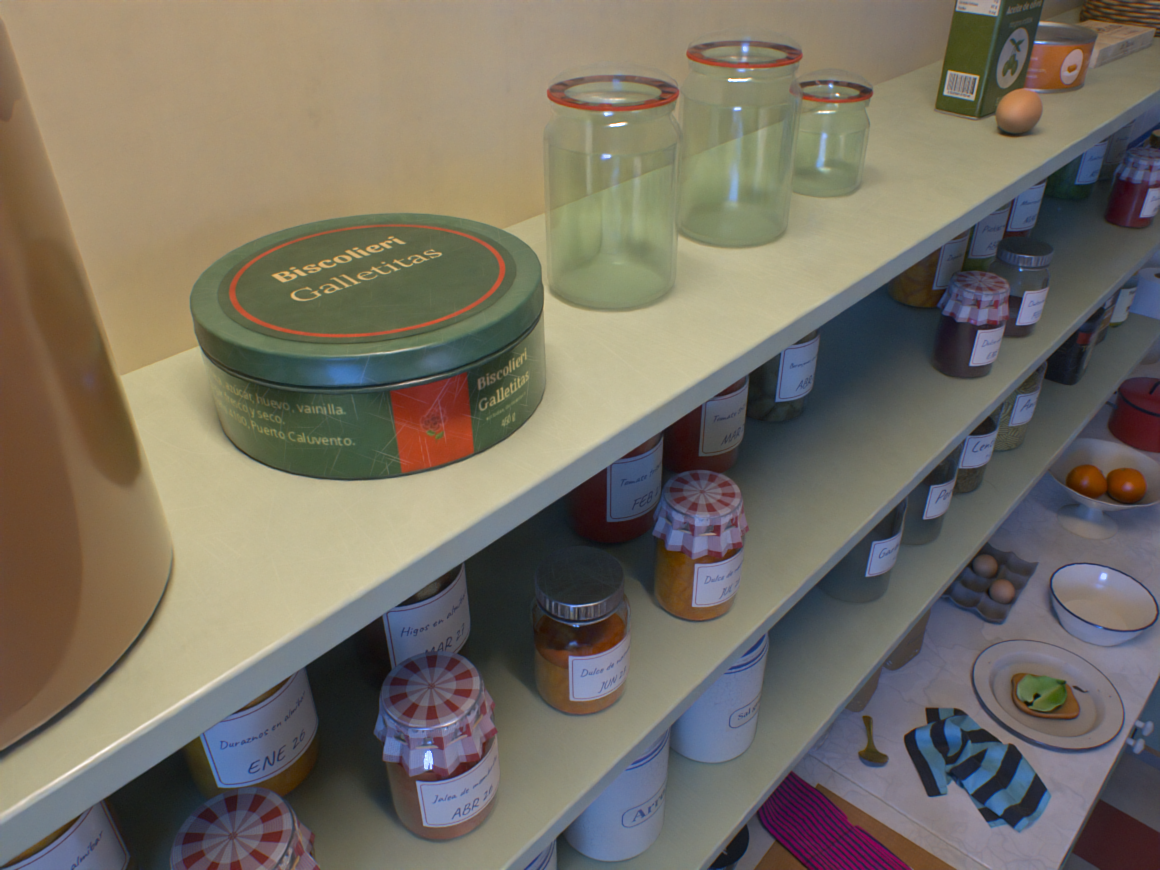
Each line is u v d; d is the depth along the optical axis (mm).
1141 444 2126
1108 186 1695
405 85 651
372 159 653
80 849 538
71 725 354
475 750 591
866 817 1407
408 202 690
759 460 994
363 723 712
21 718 338
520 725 709
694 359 584
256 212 603
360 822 642
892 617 1204
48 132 497
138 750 354
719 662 761
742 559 784
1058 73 1100
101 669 363
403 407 461
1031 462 1484
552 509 928
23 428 310
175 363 585
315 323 470
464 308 483
